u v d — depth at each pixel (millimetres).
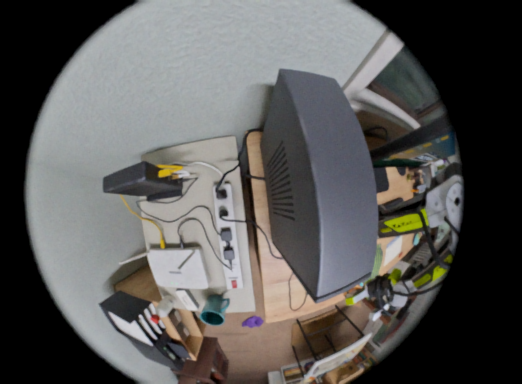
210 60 151
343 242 107
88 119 146
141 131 306
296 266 169
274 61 162
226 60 157
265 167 350
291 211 183
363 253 105
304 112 118
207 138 452
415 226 81
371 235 106
